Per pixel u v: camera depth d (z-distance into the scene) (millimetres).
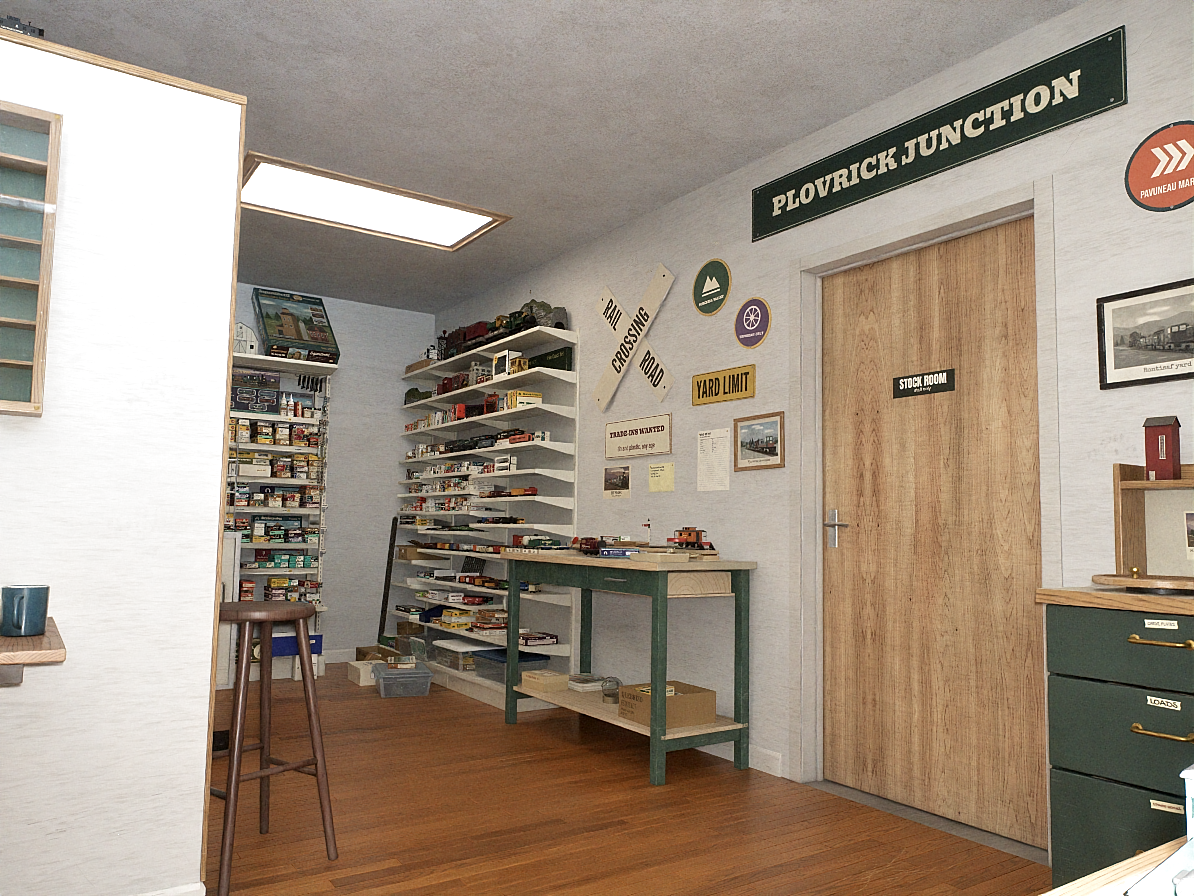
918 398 3187
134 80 2167
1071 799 2026
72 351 2059
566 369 4951
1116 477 2339
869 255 3343
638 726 3503
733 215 3929
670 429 4198
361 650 5989
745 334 3808
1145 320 2451
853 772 3327
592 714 3748
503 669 5229
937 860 2619
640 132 3577
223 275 2260
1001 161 2852
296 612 2485
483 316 6018
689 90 3229
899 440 3244
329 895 2292
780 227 3664
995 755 2859
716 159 3823
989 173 2886
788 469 3556
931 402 3140
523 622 5293
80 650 2034
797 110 3366
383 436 6445
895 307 3295
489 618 5266
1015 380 2880
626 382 4546
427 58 3042
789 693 3468
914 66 3034
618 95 3276
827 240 3456
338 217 4626
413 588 6037
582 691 4220
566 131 3581
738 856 2621
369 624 6307
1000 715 2853
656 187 4148
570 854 2612
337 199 4369
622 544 4103
